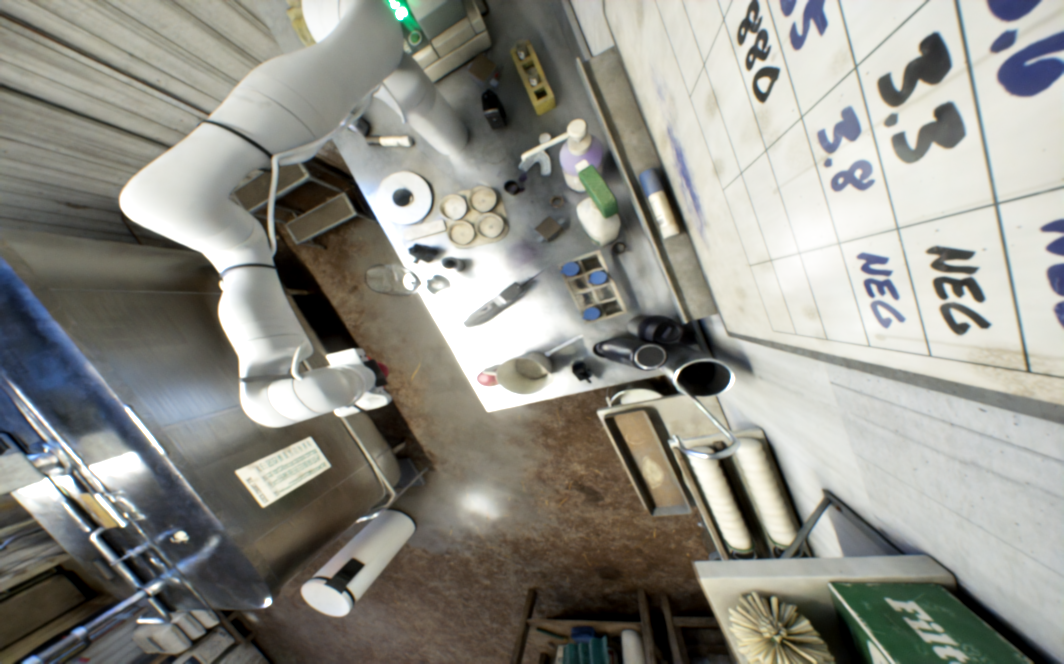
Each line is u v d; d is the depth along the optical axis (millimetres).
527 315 779
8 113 908
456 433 2054
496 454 2031
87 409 942
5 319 895
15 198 1194
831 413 310
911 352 175
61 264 936
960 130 115
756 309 329
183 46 871
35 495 1226
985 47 100
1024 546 177
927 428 205
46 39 775
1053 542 161
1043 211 104
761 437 532
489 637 2655
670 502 868
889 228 156
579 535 2080
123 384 935
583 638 1935
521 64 593
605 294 716
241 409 1189
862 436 275
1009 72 98
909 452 230
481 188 700
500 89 642
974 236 124
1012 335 127
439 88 668
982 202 118
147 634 3170
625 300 714
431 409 2040
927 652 205
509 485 2086
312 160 1453
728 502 538
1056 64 89
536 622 2079
